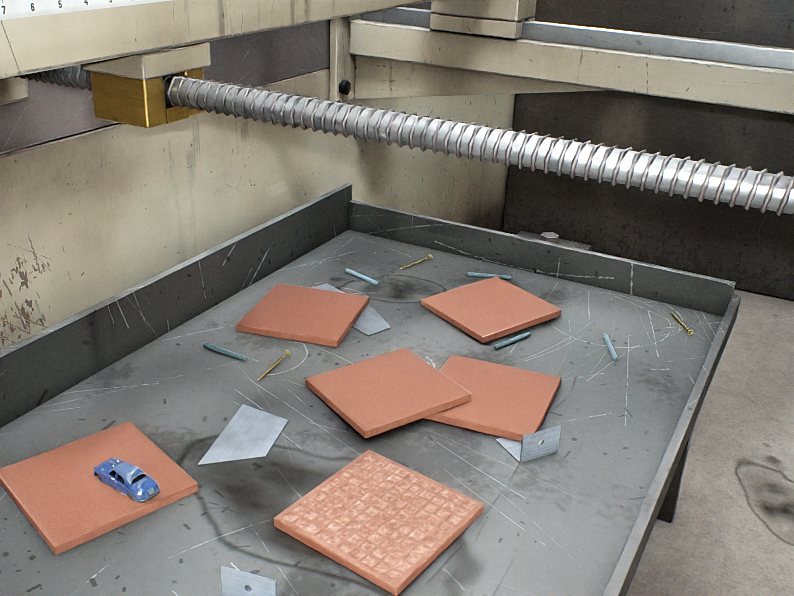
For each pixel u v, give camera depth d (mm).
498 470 951
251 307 1294
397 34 1511
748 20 2101
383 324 1258
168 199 1254
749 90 1280
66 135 1062
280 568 800
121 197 1169
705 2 2131
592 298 1375
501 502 901
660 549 1386
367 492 888
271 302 1285
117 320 1112
